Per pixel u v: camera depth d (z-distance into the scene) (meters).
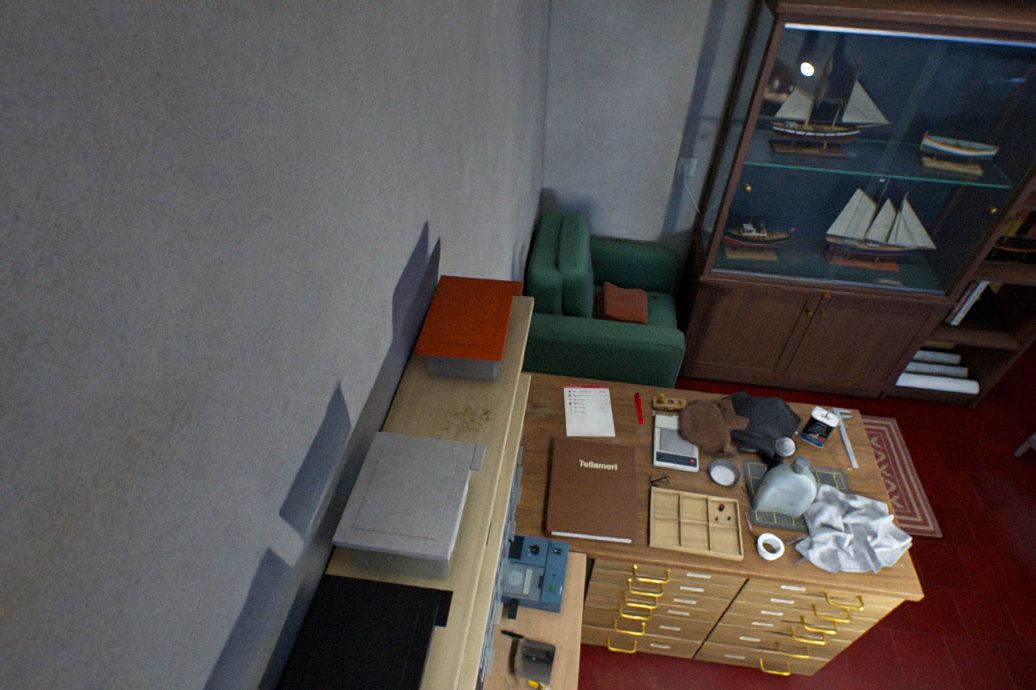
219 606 0.433
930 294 2.486
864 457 1.717
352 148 0.580
